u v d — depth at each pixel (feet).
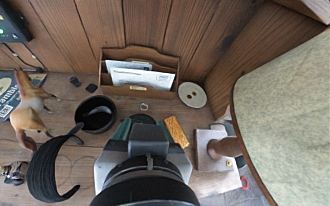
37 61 1.073
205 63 1.311
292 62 0.269
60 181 0.691
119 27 0.876
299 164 0.195
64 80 1.224
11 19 0.592
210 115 1.357
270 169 0.250
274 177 0.239
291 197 0.203
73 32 0.857
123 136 0.421
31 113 0.607
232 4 0.719
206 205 2.784
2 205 1.757
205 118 1.315
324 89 0.176
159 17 0.825
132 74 1.068
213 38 1.002
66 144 0.855
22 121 0.554
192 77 1.552
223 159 0.973
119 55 1.085
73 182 0.711
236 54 0.998
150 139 0.239
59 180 0.693
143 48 1.023
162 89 1.265
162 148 0.237
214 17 0.820
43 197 0.406
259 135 0.291
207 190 0.861
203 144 1.031
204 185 0.882
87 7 0.701
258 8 0.724
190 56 1.212
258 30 0.747
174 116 1.199
